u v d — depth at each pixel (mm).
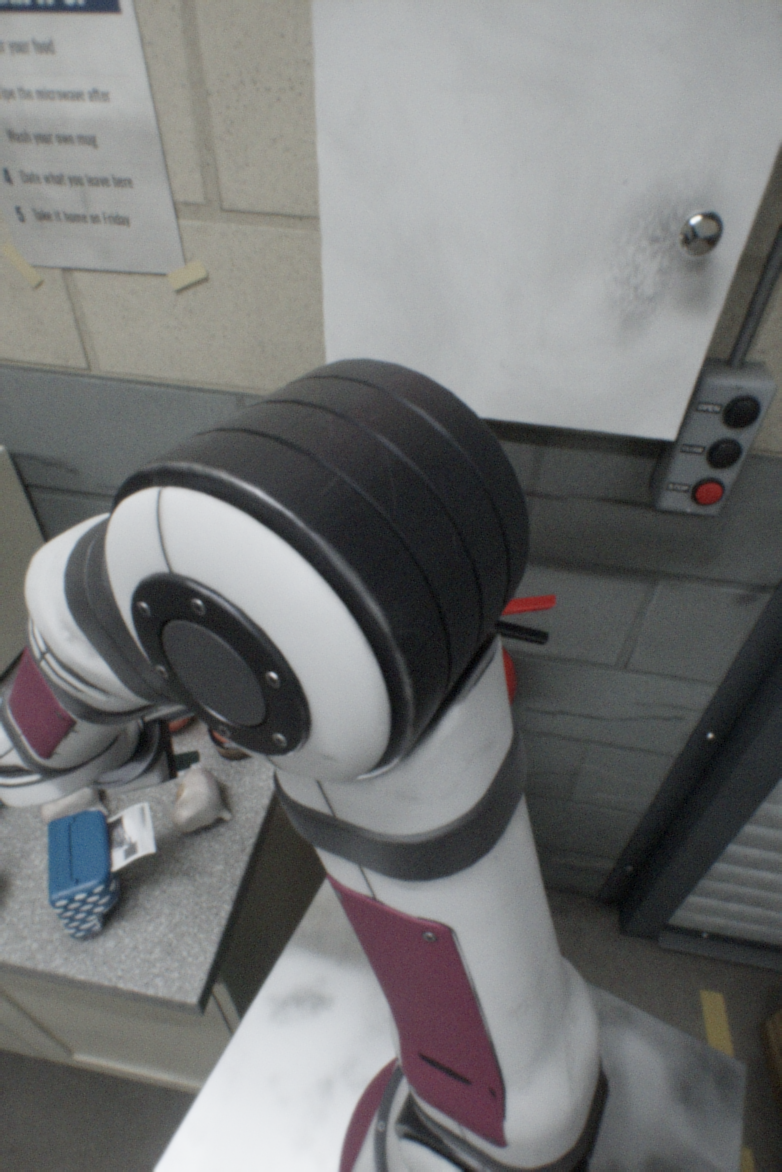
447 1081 210
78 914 590
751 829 1185
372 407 113
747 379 664
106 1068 1124
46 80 643
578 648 1036
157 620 110
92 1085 1265
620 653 1028
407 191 525
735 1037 1375
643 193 498
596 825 1367
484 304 572
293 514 92
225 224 708
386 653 97
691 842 1217
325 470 99
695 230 482
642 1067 553
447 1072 208
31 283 786
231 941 672
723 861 1267
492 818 142
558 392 613
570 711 1140
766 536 844
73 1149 1192
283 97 622
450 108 484
